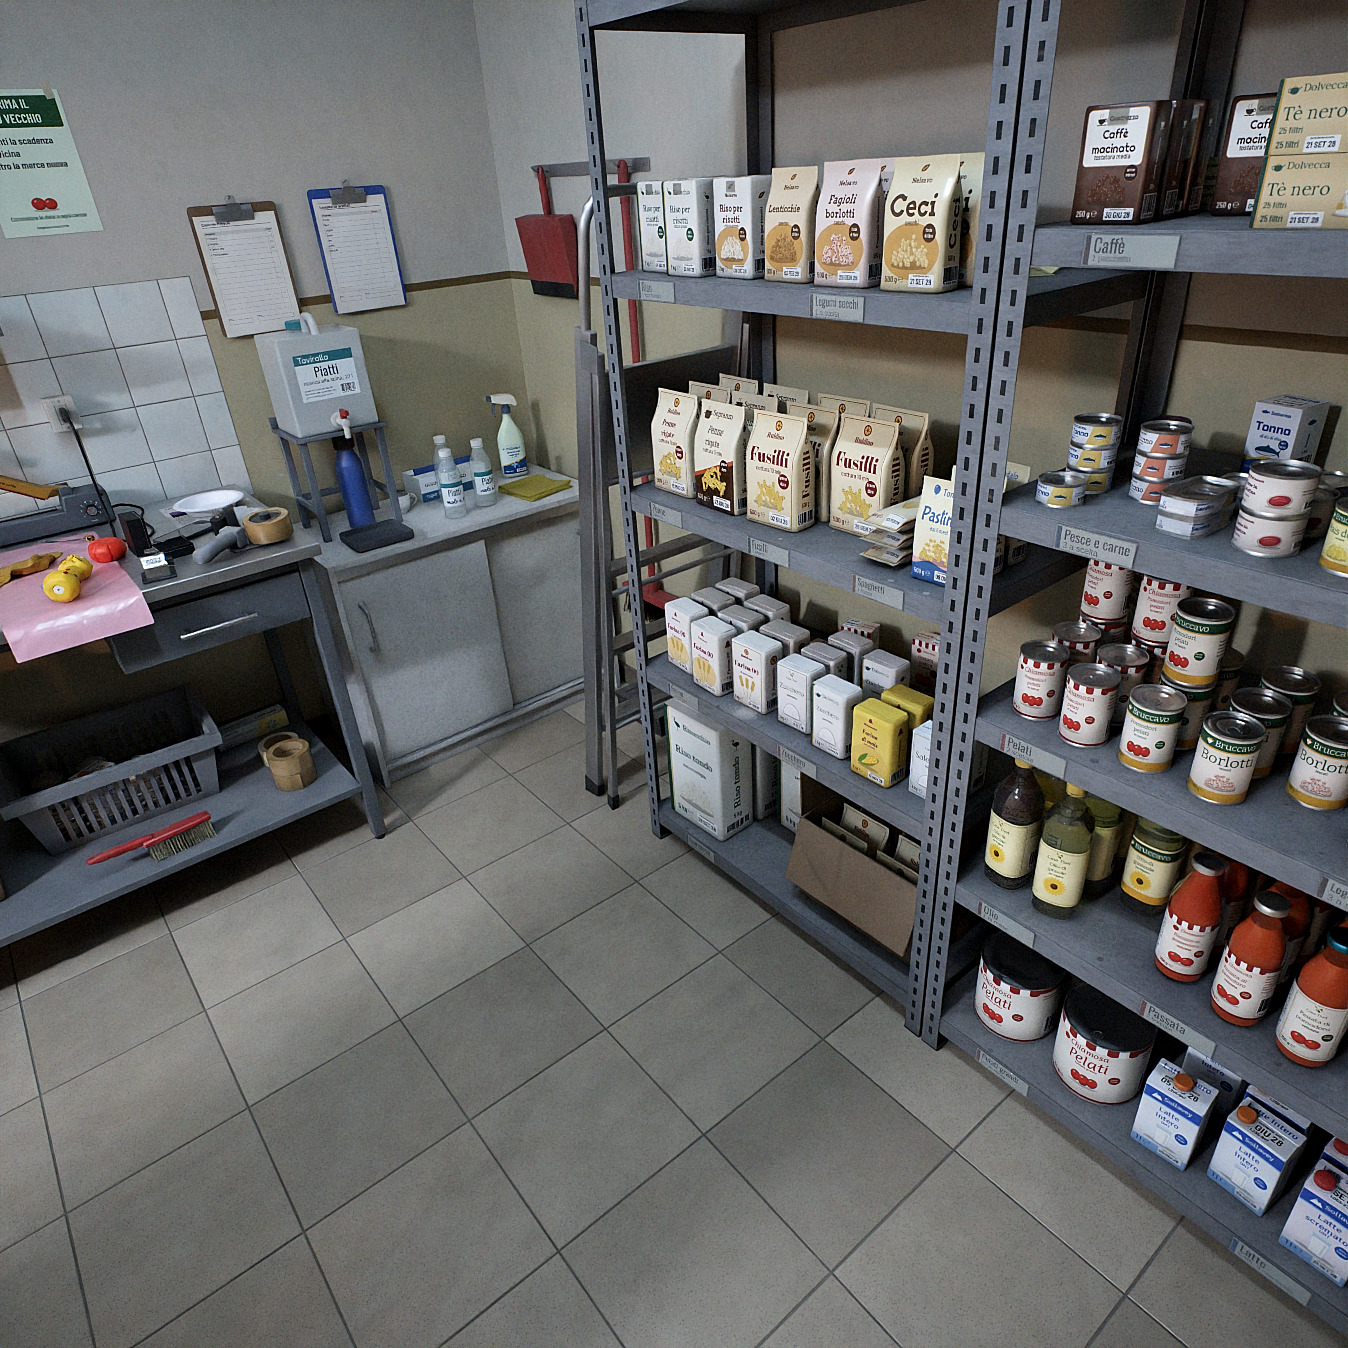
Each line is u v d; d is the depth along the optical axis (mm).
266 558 2109
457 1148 1772
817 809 2110
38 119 2130
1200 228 1017
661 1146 1750
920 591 1504
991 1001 1781
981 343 1247
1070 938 1541
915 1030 1927
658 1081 1875
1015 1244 1557
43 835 2277
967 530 1374
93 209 2251
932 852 1689
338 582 2513
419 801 2768
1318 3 1205
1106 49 1415
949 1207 1618
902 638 2192
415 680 2774
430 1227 1641
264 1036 2034
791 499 1739
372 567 2552
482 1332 1487
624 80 2257
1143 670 1405
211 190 2390
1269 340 1383
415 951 2231
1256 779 1309
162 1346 1497
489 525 2733
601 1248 1592
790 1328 1466
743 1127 1775
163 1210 1698
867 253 1397
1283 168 948
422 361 2898
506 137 2727
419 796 2791
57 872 2260
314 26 2405
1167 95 1374
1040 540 1287
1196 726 1362
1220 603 1320
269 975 2191
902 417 1702
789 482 1724
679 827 2436
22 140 2126
